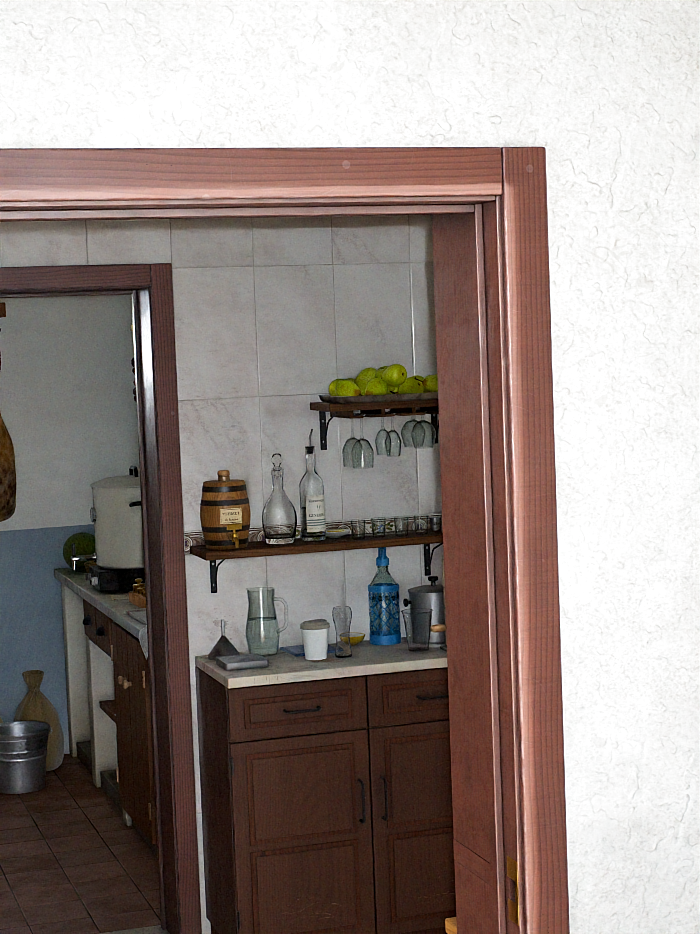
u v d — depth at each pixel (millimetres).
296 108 2371
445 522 2722
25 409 8160
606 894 2576
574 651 2539
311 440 5611
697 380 2577
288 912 5232
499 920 2578
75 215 2336
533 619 2502
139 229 5407
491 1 2448
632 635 2566
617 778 2571
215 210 2393
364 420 5661
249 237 5514
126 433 8310
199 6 2324
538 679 2509
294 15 2364
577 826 2556
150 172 2302
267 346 5550
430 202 2454
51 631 8251
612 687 2561
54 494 8222
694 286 2567
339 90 2388
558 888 2536
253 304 5529
